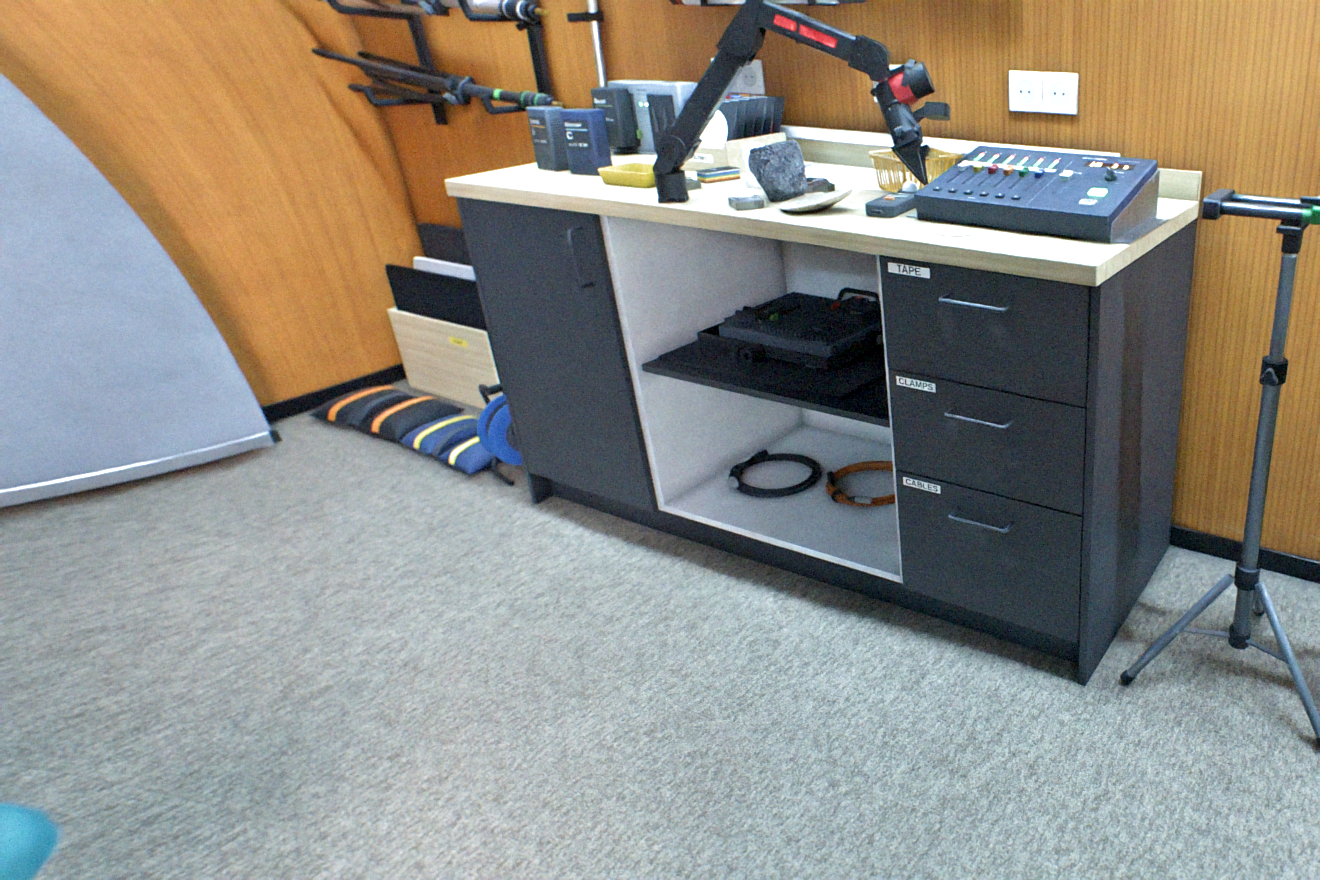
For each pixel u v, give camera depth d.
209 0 2.662
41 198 2.308
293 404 2.927
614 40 2.448
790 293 2.306
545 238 1.992
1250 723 1.725
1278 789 1.579
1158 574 2.172
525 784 1.552
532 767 1.588
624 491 2.234
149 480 2.539
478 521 2.350
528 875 1.384
